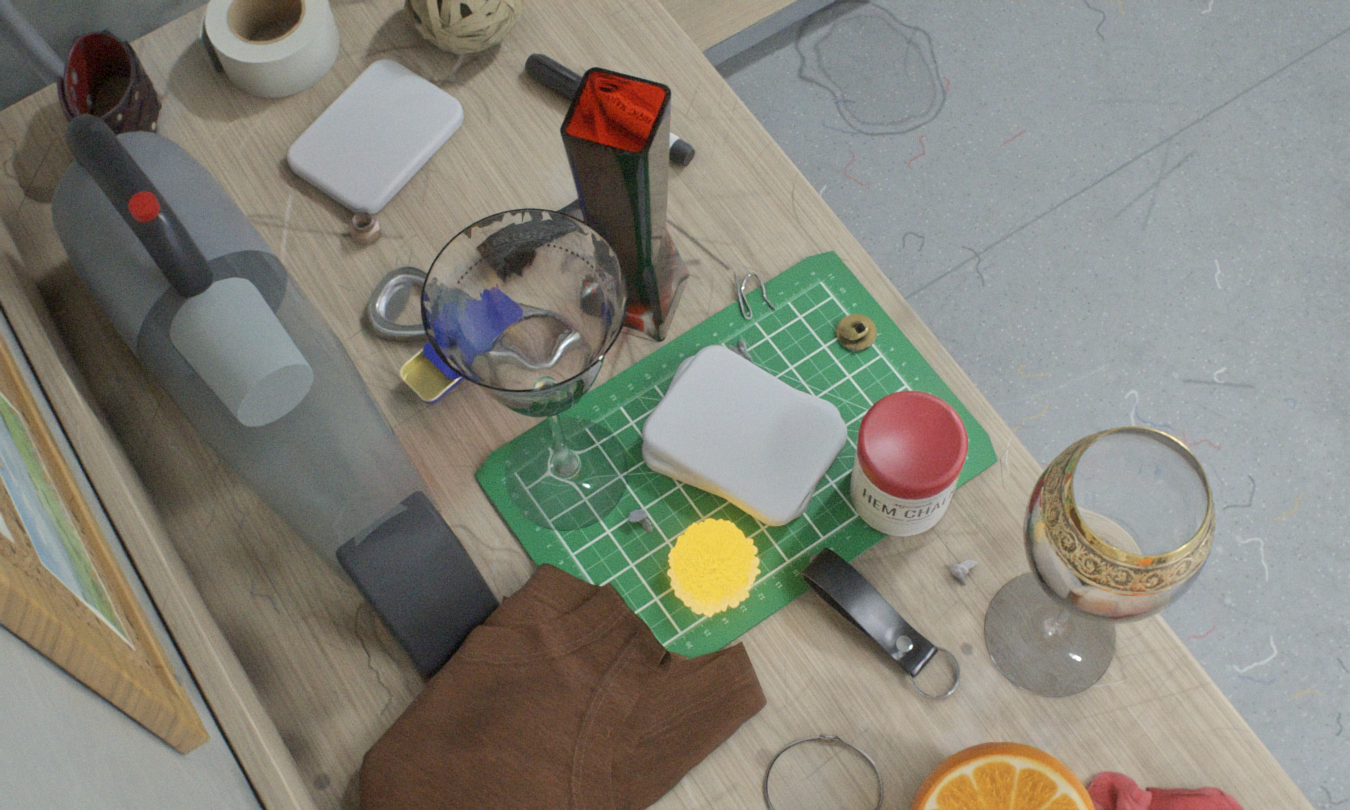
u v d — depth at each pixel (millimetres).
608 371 978
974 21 2152
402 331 981
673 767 864
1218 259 1990
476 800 845
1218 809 854
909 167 2054
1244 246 1998
